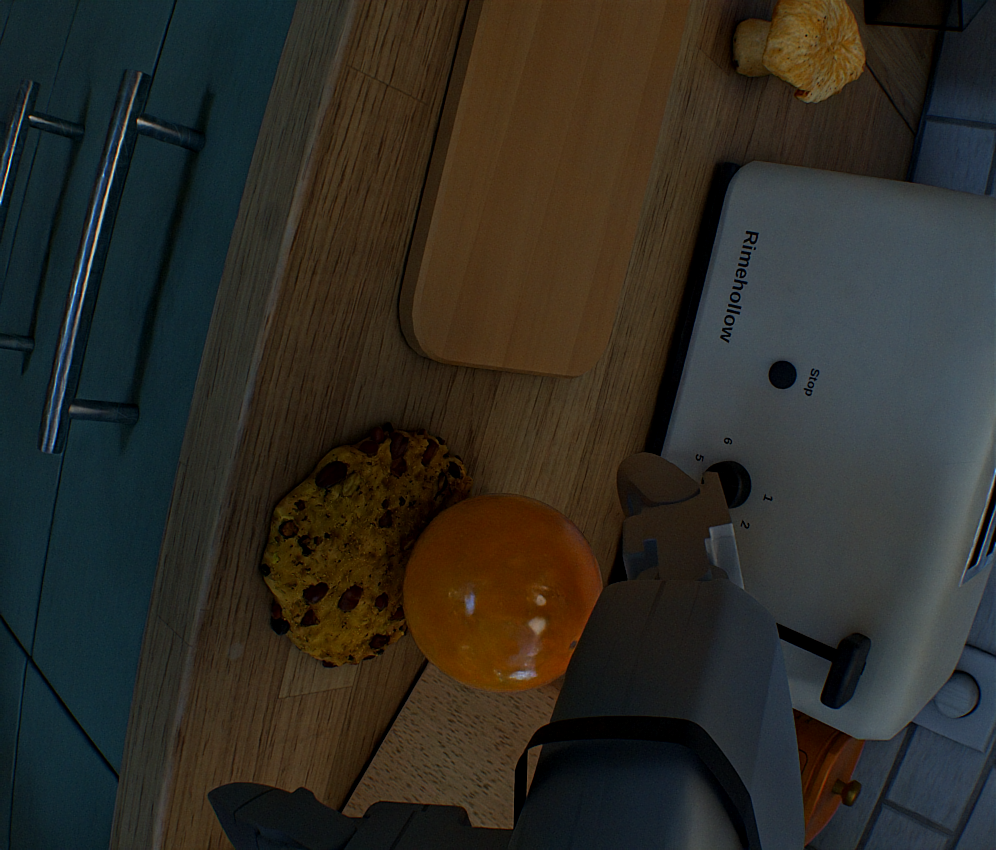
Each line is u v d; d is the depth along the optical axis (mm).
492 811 357
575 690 154
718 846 127
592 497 484
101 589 397
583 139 377
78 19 506
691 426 483
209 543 308
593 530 495
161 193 395
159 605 327
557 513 342
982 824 636
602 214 401
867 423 417
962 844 644
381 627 368
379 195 319
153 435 375
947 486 390
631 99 394
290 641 346
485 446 403
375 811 174
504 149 343
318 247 305
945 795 661
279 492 322
